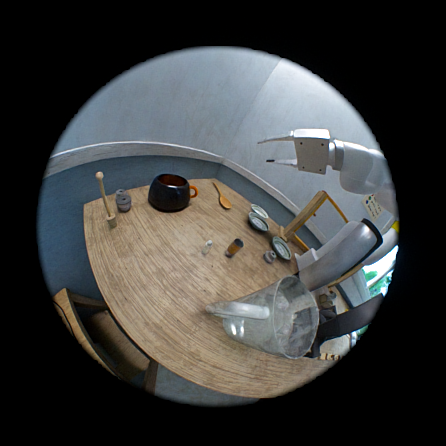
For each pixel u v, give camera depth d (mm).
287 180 373
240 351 79
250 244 270
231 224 298
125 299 80
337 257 81
